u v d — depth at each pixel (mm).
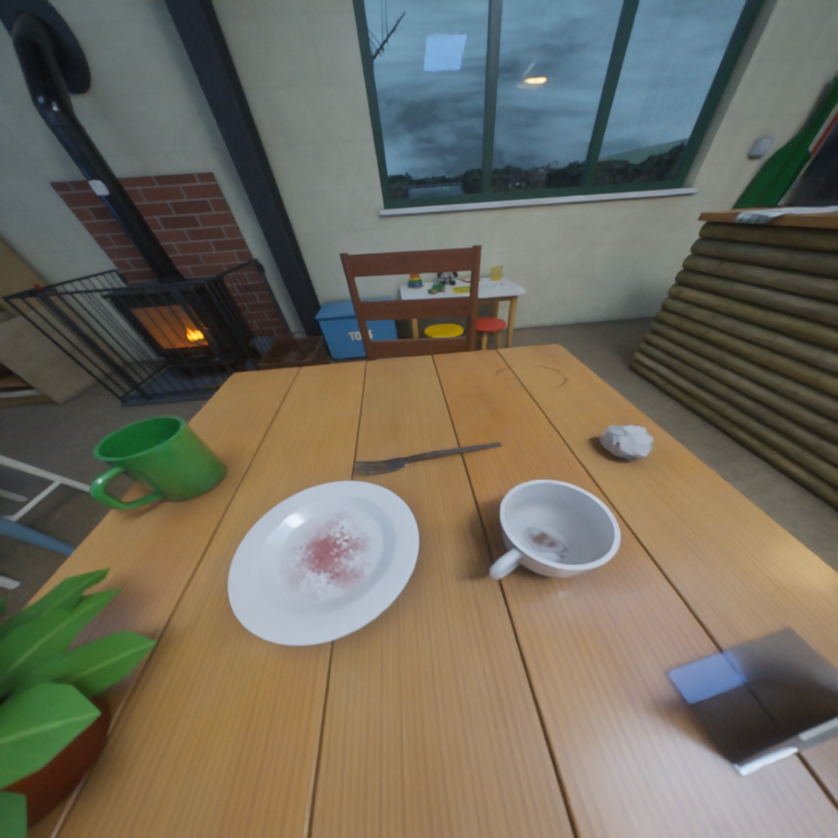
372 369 599
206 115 1494
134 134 1517
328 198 1785
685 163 1901
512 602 243
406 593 254
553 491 277
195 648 230
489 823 158
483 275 2209
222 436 447
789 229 1043
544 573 231
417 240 1996
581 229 2047
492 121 1672
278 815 164
